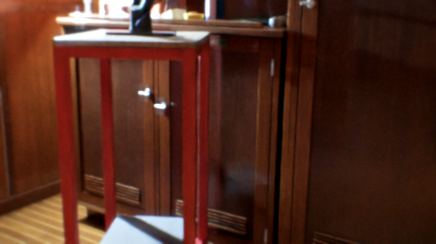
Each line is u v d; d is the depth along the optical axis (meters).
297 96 1.551
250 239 1.751
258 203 1.698
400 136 1.410
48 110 2.449
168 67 1.796
